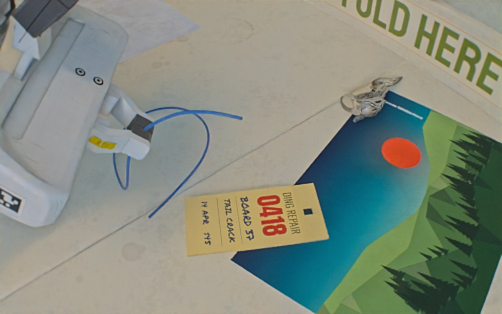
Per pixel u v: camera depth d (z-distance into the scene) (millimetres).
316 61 554
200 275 352
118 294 338
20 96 242
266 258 363
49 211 224
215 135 462
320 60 556
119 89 317
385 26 560
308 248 370
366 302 335
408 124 476
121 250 366
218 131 466
